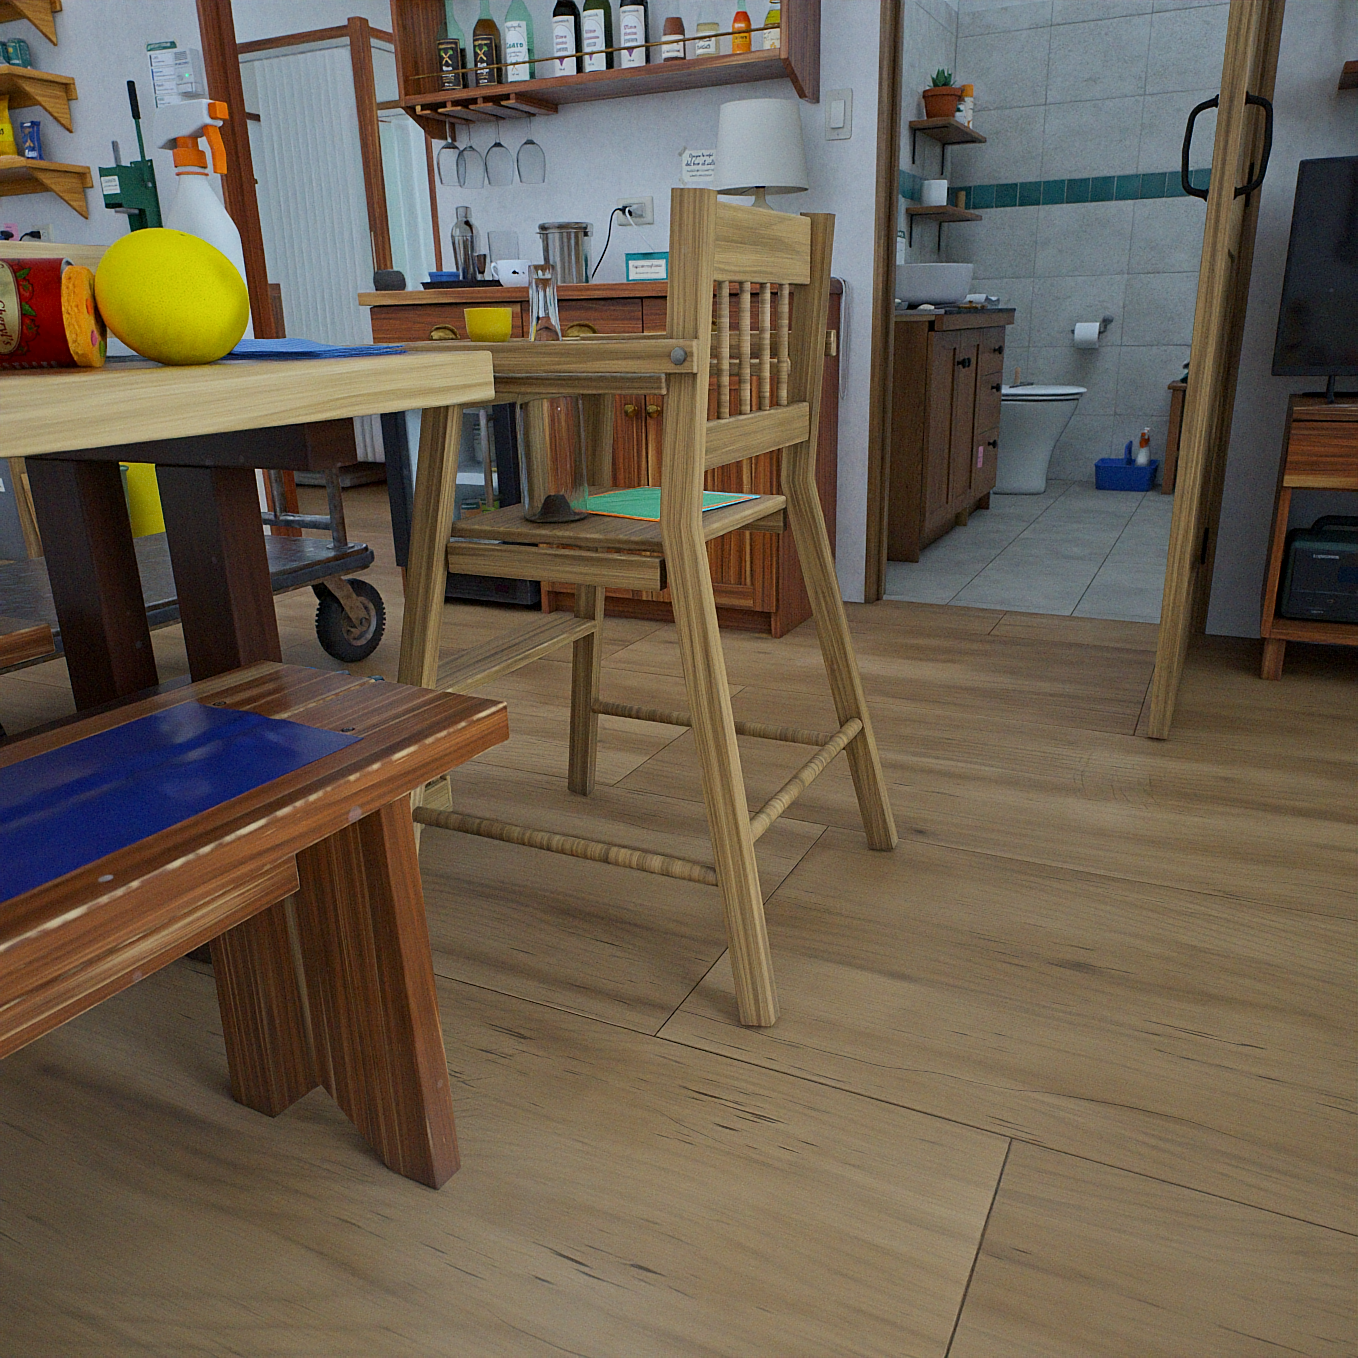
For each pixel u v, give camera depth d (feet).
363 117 15.673
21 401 2.440
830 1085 3.891
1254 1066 3.934
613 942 4.811
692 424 3.819
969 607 10.074
